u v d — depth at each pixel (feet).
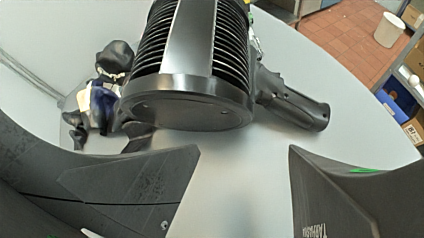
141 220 0.212
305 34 4.947
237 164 0.682
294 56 0.869
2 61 0.560
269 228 0.546
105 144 0.861
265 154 0.677
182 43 0.400
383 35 3.880
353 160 0.575
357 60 4.120
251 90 0.538
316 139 0.655
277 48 0.917
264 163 0.661
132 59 1.051
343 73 0.761
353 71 3.988
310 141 0.657
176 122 0.608
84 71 1.162
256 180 0.639
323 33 4.848
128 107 0.456
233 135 0.741
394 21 3.277
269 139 0.700
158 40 0.409
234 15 0.498
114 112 0.816
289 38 0.939
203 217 0.612
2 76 0.563
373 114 0.630
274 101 0.579
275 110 0.604
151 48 0.412
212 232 0.579
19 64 0.703
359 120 0.639
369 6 5.322
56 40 0.824
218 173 0.681
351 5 5.461
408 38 4.076
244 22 0.572
